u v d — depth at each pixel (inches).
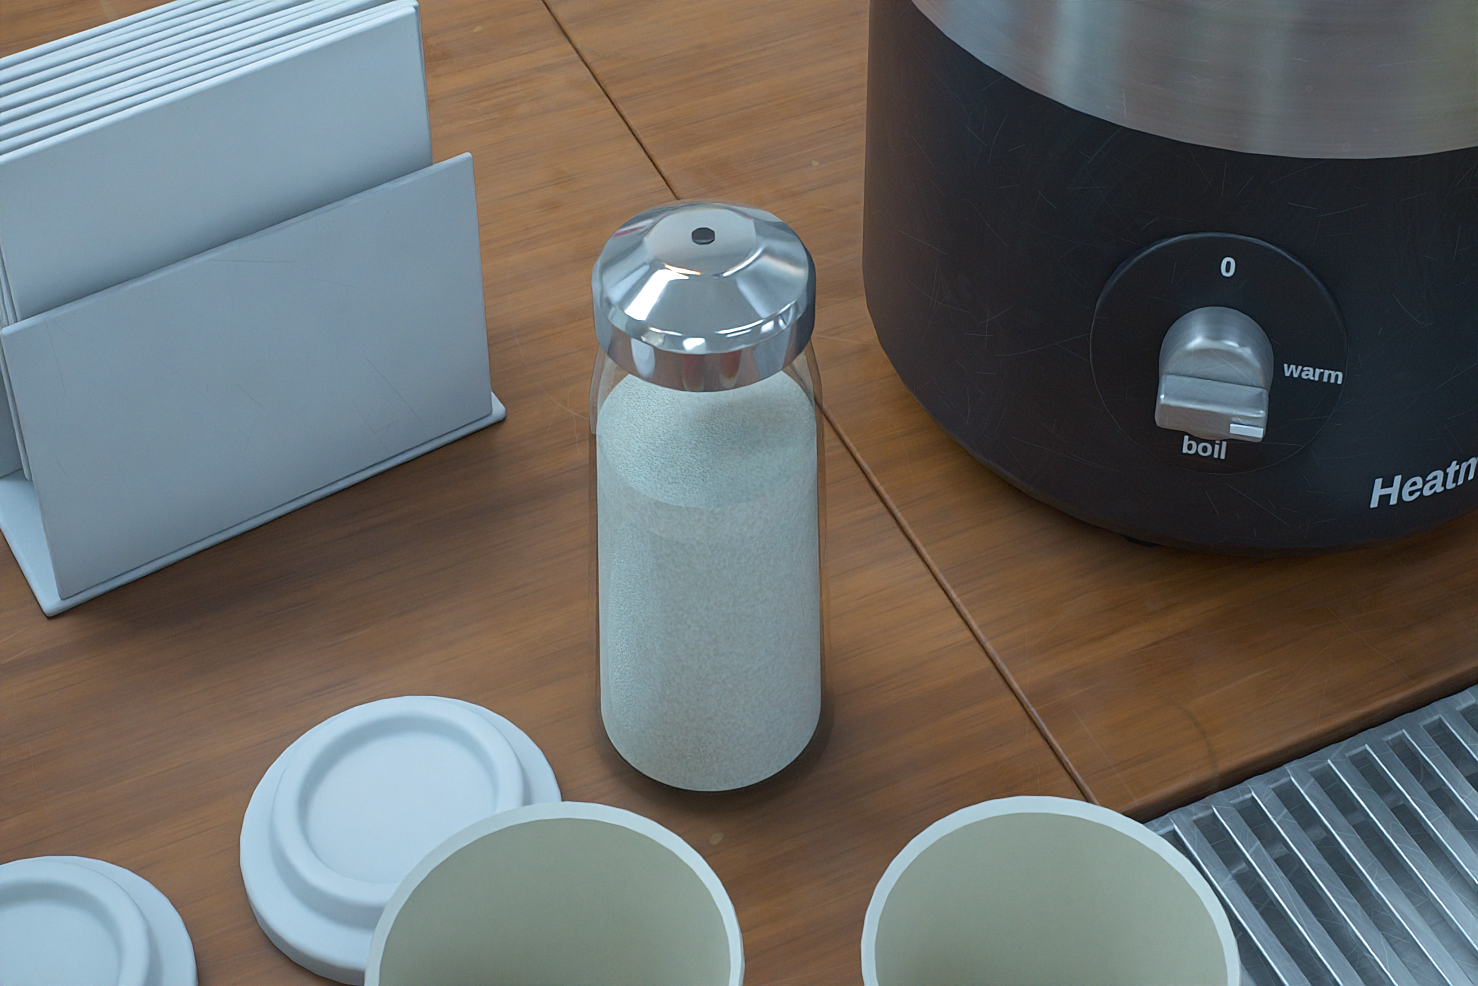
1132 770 24.45
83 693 25.32
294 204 25.71
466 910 19.22
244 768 24.53
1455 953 24.29
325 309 26.21
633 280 21.49
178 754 24.68
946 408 26.93
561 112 33.39
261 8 25.48
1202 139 23.05
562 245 31.10
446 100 33.63
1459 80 22.55
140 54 24.89
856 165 32.40
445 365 27.57
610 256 21.86
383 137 25.95
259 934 22.98
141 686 25.39
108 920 22.40
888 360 29.33
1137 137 23.33
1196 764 24.50
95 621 26.10
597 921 19.64
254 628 26.01
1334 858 25.20
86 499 25.62
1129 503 25.73
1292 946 24.36
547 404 28.75
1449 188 23.25
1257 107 22.70
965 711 25.06
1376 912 24.67
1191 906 18.64
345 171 25.88
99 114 24.06
